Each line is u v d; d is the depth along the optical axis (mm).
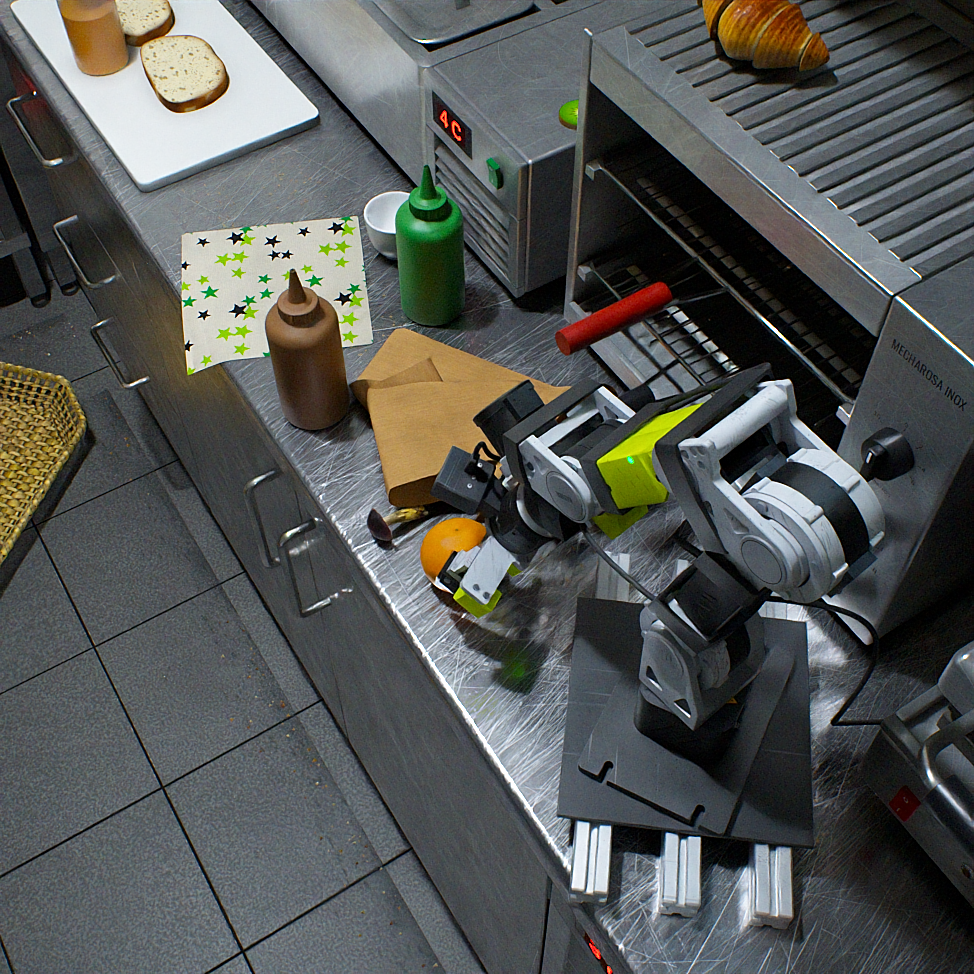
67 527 2258
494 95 1268
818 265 910
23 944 1811
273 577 1774
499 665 1097
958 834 790
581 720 1025
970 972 938
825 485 722
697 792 977
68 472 2335
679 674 907
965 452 861
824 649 1106
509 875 1226
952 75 1005
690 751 990
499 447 975
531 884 1154
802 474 729
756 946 950
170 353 1695
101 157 1523
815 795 1023
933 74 1012
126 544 2235
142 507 2285
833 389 976
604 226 1233
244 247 1422
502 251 1331
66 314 2585
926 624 1121
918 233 897
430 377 1264
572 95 1268
